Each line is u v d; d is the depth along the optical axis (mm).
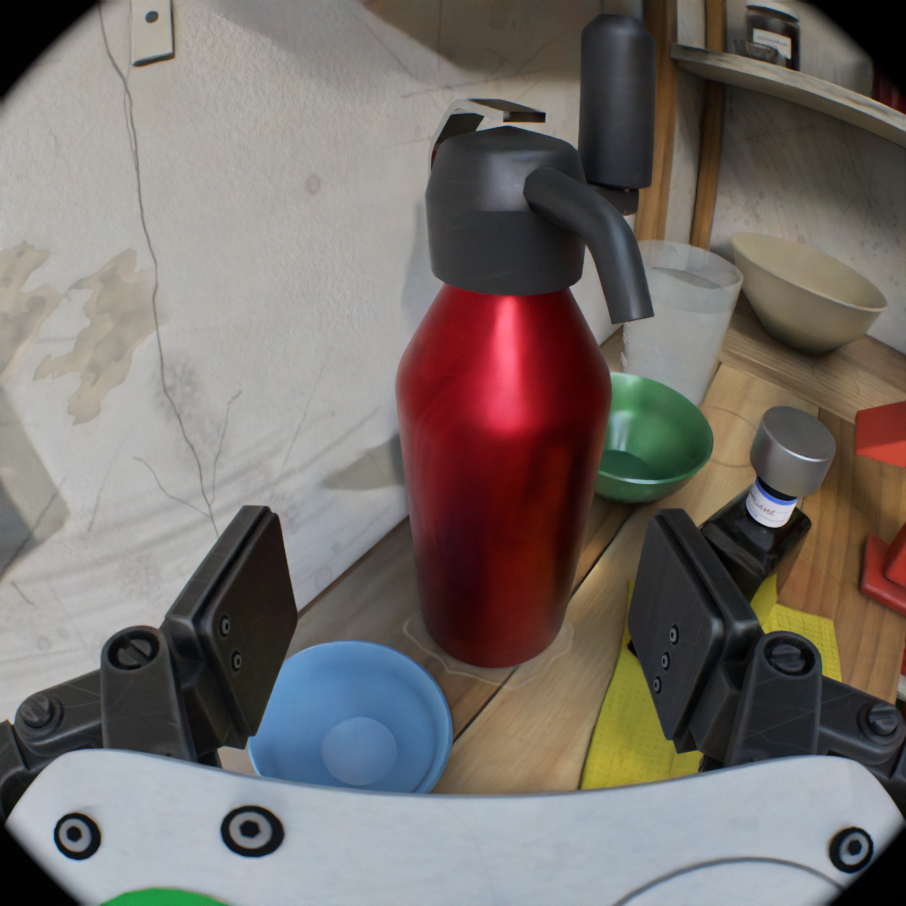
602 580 362
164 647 65
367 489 368
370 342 311
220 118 169
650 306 128
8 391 144
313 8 167
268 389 262
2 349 136
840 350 629
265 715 252
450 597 266
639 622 104
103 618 218
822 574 345
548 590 260
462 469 203
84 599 205
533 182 143
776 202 688
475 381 187
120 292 172
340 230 254
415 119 254
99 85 118
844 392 542
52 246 138
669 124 466
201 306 209
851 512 391
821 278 661
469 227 158
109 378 184
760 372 570
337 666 284
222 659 73
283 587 106
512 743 275
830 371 580
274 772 229
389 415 355
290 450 293
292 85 186
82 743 53
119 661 63
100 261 159
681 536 90
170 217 176
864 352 632
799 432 195
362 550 393
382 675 285
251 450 269
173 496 236
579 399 193
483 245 160
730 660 70
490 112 148
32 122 103
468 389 188
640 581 106
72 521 189
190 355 215
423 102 252
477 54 261
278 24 160
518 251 160
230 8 138
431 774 226
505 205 150
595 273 534
